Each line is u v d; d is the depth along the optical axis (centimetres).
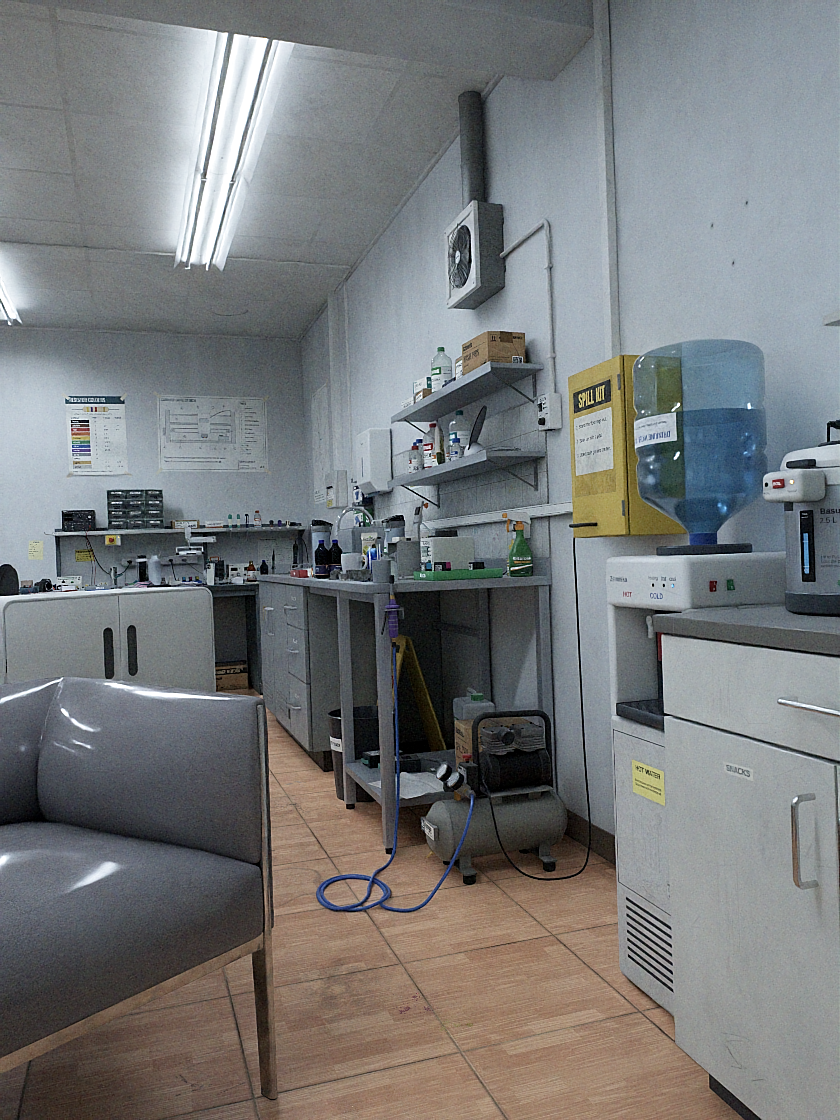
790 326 192.0
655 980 184.4
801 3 185.5
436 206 401.7
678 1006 154.2
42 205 435.0
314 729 396.8
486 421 353.2
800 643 122.0
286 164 399.3
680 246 228.5
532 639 321.7
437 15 253.1
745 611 156.3
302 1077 165.7
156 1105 158.7
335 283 575.8
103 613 294.1
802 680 122.7
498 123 333.7
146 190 421.8
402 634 410.1
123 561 668.9
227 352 698.2
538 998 191.7
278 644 467.2
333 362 590.3
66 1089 164.6
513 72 284.8
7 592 539.5
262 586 516.2
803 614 143.8
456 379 338.3
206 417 692.3
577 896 247.1
